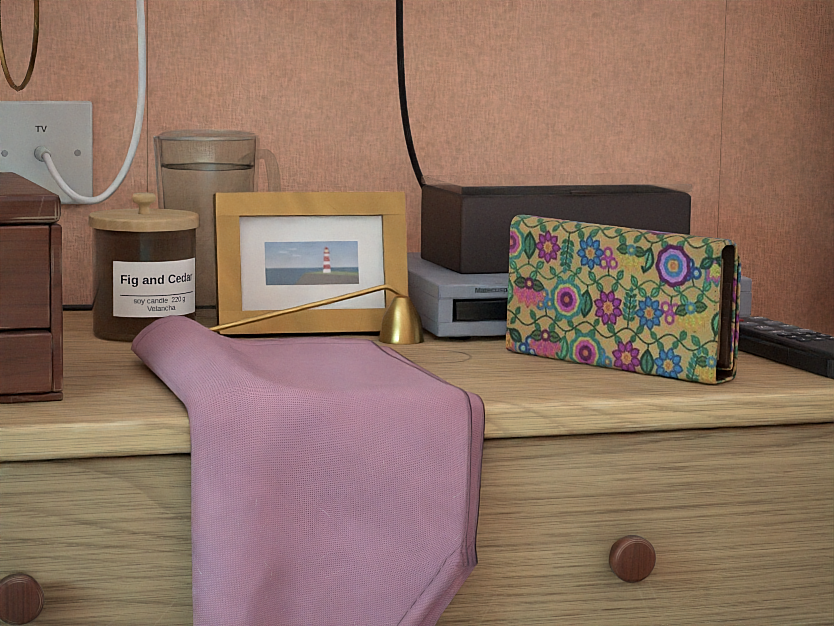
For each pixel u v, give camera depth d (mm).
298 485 1327
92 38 1735
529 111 1856
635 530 1428
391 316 1598
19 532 1304
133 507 1323
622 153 1888
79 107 1731
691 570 1445
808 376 1491
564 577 1418
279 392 1319
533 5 1843
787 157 1937
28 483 1301
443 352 1565
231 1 1764
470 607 1401
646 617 1441
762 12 1908
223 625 1300
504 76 1845
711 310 1439
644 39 1878
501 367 1506
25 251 1332
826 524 1471
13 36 1716
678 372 1463
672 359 1466
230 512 1303
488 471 1390
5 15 1711
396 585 1348
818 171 1949
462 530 1350
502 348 1587
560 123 1867
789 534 1464
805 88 1932
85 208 1754
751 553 1457
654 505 1429
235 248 1616
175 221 1576
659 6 1878
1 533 1300
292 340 1529
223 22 1765
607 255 1495
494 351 1573
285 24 1780
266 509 1314
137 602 1333
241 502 1304
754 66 1914
